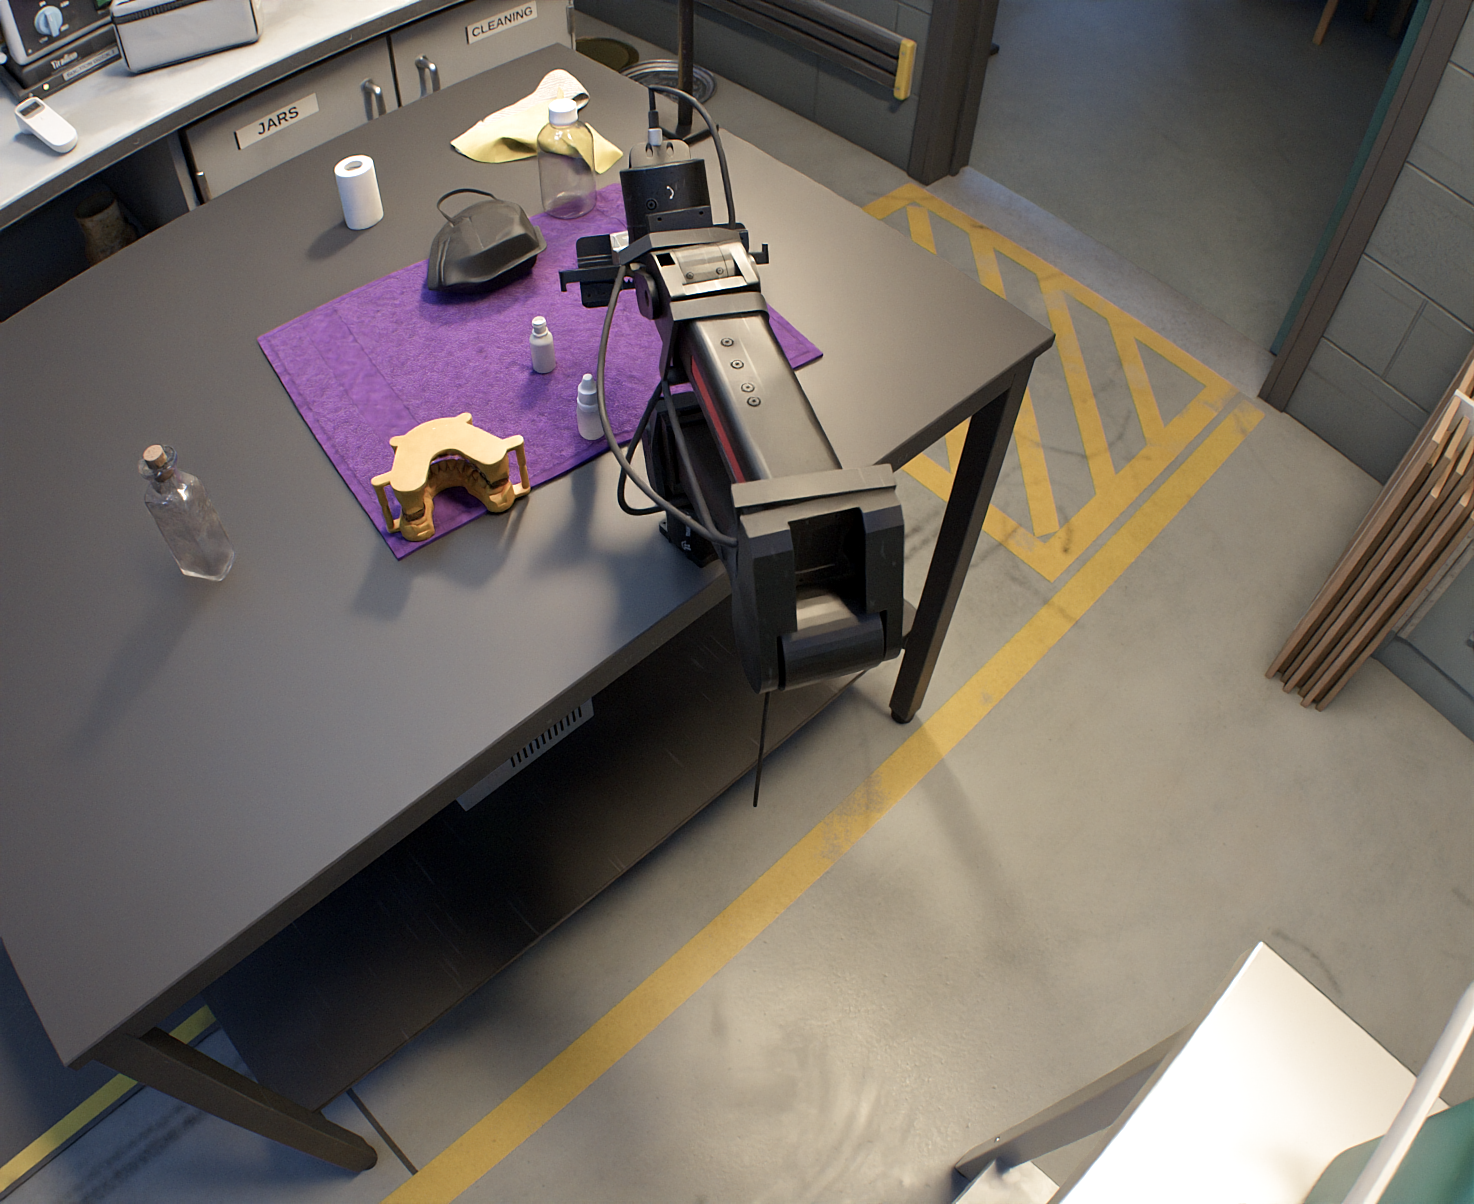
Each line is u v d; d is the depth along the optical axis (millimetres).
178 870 729
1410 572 1431
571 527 916
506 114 1284
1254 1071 588
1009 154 2681
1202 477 2050
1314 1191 534
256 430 973
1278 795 1663
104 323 1067
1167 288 2386
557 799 1385
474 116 1292
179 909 713
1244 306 2377
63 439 967
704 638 1529
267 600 866
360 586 876
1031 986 1488
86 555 887
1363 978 1480
